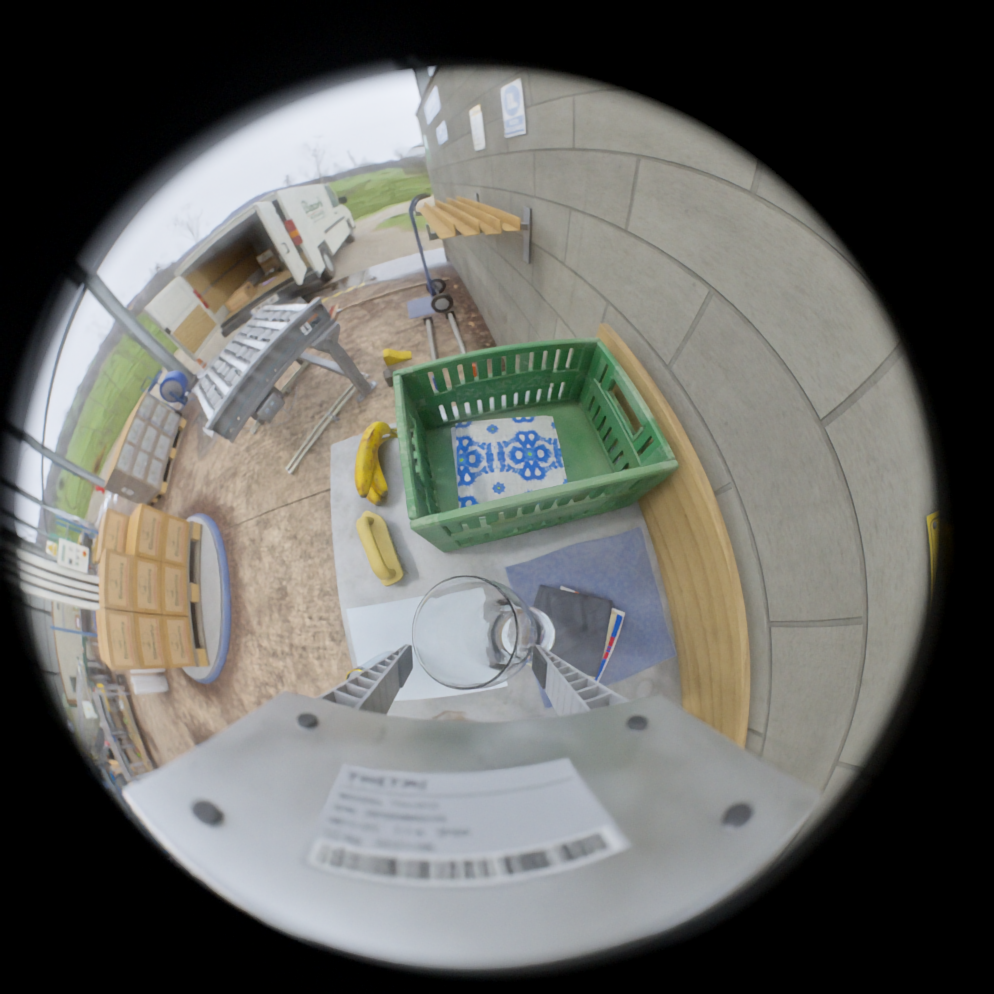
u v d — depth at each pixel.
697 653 0.348
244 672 1.210
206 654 1.168
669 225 0.157
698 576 0.348
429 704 0.441
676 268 0.216
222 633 1.243
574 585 0.481
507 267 0.897
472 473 0.546
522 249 0.674
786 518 0.201
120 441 1.090
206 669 1.148
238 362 0.940
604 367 0.419
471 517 0.335
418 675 0.459
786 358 0.126
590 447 0.543
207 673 1.138
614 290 0.398
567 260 0.484
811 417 0.122
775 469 0.209
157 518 1.002
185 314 1.210
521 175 0.337
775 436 0.194
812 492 0.148
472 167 0.500
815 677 0.105
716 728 0.250
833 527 0.115
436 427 0.586
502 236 0.756
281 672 1.208
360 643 0.484
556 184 0.276
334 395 1.730
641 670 0.418
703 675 0.322
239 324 2.115
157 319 0.805
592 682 0.106
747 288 0.122
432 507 0.448
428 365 0.409
